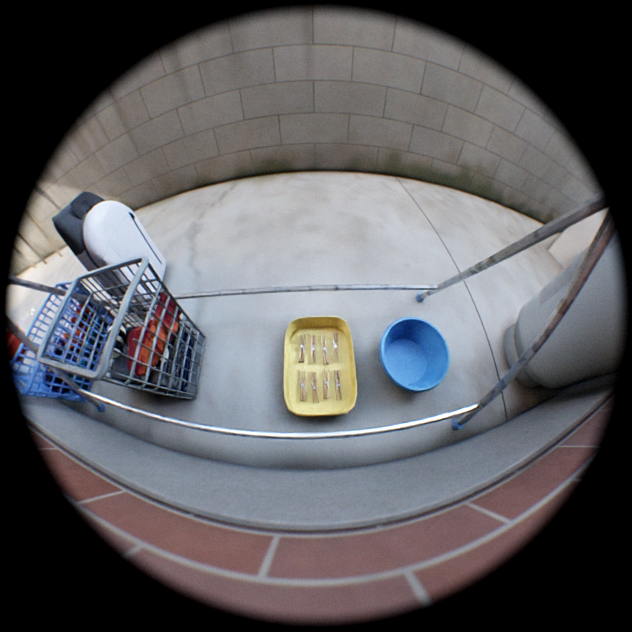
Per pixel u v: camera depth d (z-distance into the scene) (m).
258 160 0.953
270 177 1.020
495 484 0.120
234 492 0.187
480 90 0.426
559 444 0.117
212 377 0.451
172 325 0.346
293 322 0.482
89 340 0.425
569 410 0.177
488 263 0.265
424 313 0.540
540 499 0.061
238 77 0.482
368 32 0.312
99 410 0.344
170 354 0.378
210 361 0.472
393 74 0.482
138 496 0.109
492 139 0.652
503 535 0.051
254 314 0.541
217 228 0.757
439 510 0.118
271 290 0.442
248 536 0.103
